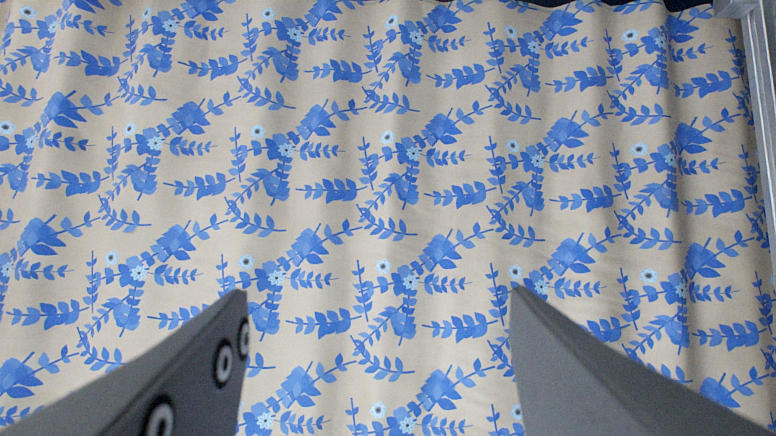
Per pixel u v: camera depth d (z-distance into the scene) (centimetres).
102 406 5.5
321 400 61.5
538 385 8.0
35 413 5.4
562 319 7.9
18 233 65.0
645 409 5.4
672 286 63.9
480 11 72.9
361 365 63.1
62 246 65.7
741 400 62.3
